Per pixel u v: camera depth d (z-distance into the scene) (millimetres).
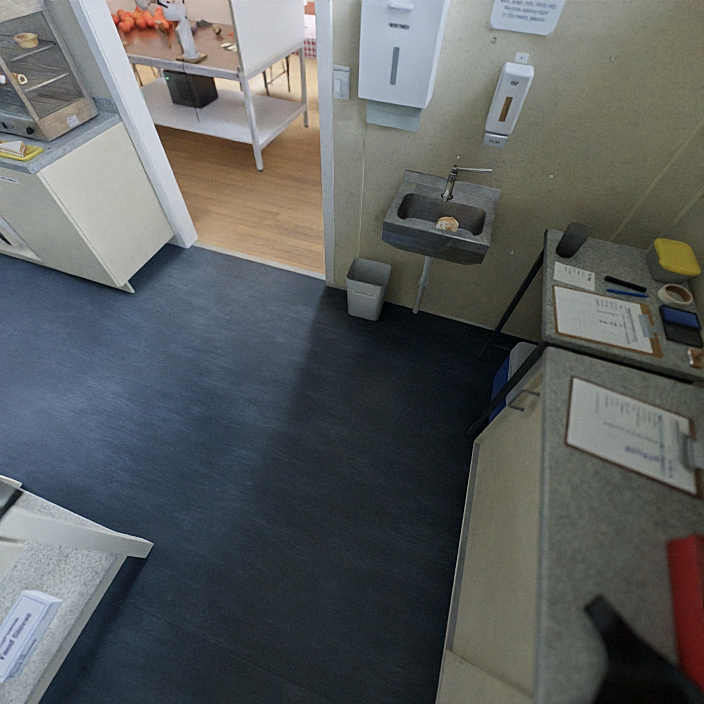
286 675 1259
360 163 1665
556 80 1196
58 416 1809
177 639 1308
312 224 2809
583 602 677
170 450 1725
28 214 1882
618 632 632
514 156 1425
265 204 2952
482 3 1108
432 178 1593
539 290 1891
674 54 1053
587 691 602
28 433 1751
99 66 1690
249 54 2586
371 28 1157
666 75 1095
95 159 1827
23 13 1415
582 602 677
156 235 2375
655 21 1015
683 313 1115
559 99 1234
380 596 1406
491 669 912
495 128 1292
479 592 1144
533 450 1065
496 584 1038
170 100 3588
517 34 1138
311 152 3493
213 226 2761
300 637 1324
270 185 3124
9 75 1434
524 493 1038
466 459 1741
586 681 609
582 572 706
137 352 2053
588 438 870
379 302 2081
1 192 1801
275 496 1616
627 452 852
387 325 2225
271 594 1399
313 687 1243
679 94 1119
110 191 1962
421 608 1386
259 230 2747
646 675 600
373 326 2217
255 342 2119
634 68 1108
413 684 1255
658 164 1283
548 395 944
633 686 590
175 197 2336
